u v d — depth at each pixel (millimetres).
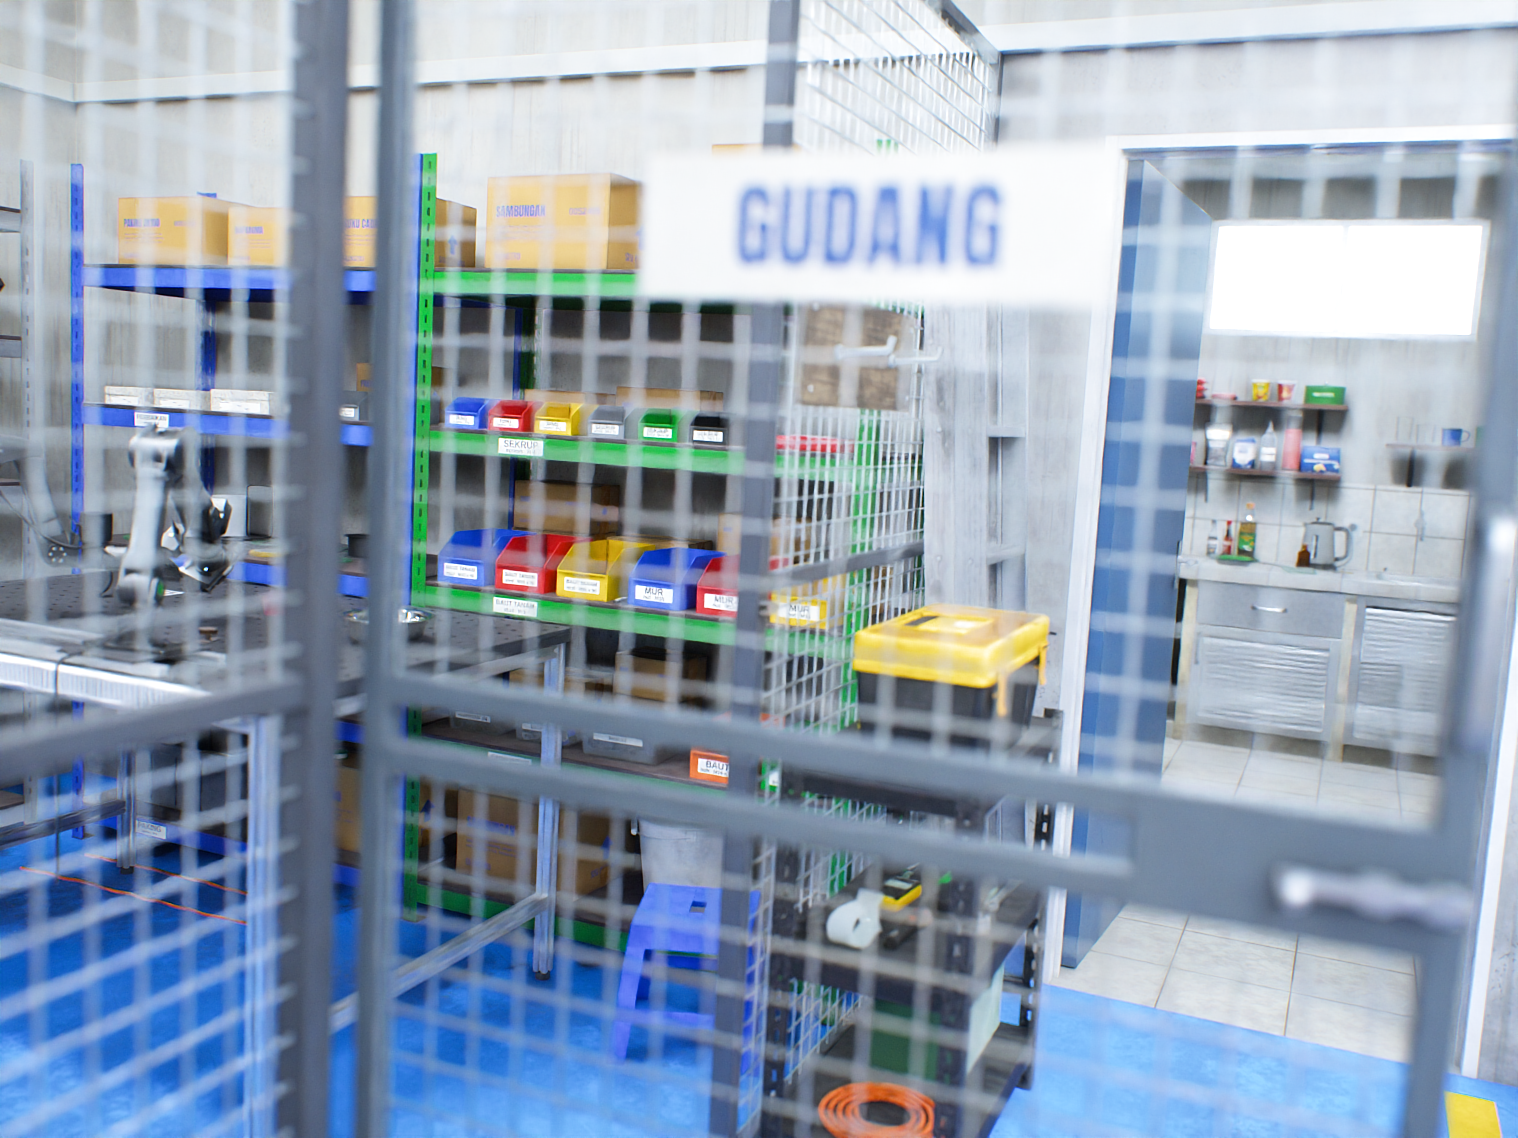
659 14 3652
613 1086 2794
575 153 3791
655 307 3709
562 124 3801
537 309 3858
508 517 3966
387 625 1317
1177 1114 2809
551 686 3209
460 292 3378
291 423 1271
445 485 1294
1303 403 6221
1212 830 1039
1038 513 3343
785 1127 2444
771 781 3167
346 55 1249
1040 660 2588
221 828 3902
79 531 2956
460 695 1290
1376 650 997
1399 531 6292
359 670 2586
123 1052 2821
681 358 3708
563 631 3179
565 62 1206
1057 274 1047
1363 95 970
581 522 1242
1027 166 1049
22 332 3898
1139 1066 3013
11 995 3049
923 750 1134
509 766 1276
